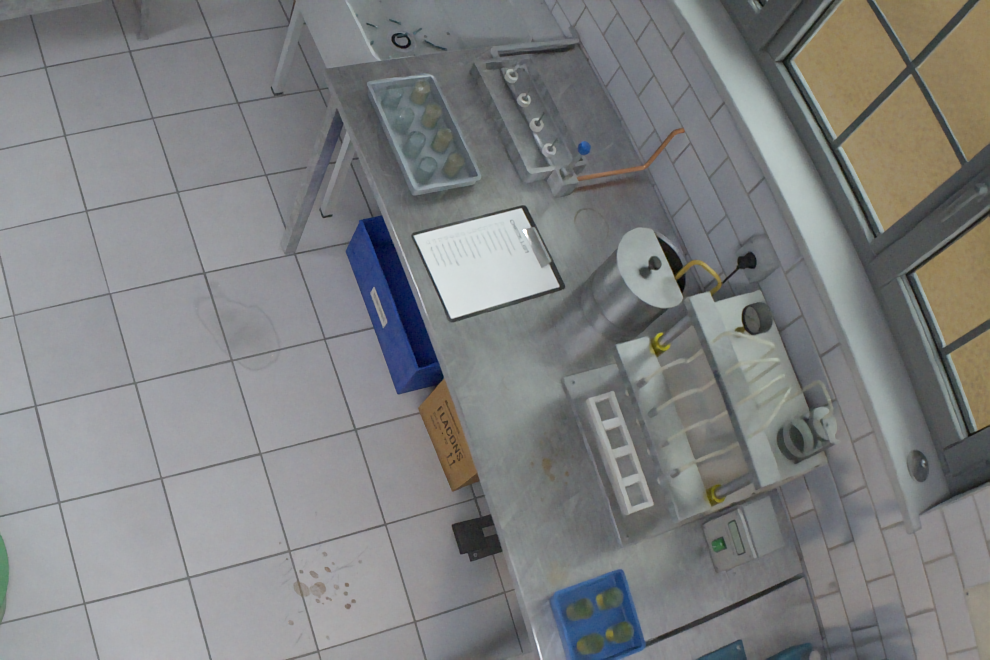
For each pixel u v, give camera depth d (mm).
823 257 1744
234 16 3518
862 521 1743
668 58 2078
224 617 2834
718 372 1709
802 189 1797
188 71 3432
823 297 1734
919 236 1528
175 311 3134
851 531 1785
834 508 1835
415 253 2204
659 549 1983
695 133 2064
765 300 1962
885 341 1684
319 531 2914
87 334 3108
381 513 2932
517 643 2800
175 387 3054
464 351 2128
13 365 3075
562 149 2292
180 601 2849
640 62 2193
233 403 3039
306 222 3017
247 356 3089
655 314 1986
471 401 2091
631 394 1911
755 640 1911
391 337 2979
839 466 1800
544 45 2385
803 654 1633
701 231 2142
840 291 1719
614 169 2292
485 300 2164
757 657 1898
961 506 1434
